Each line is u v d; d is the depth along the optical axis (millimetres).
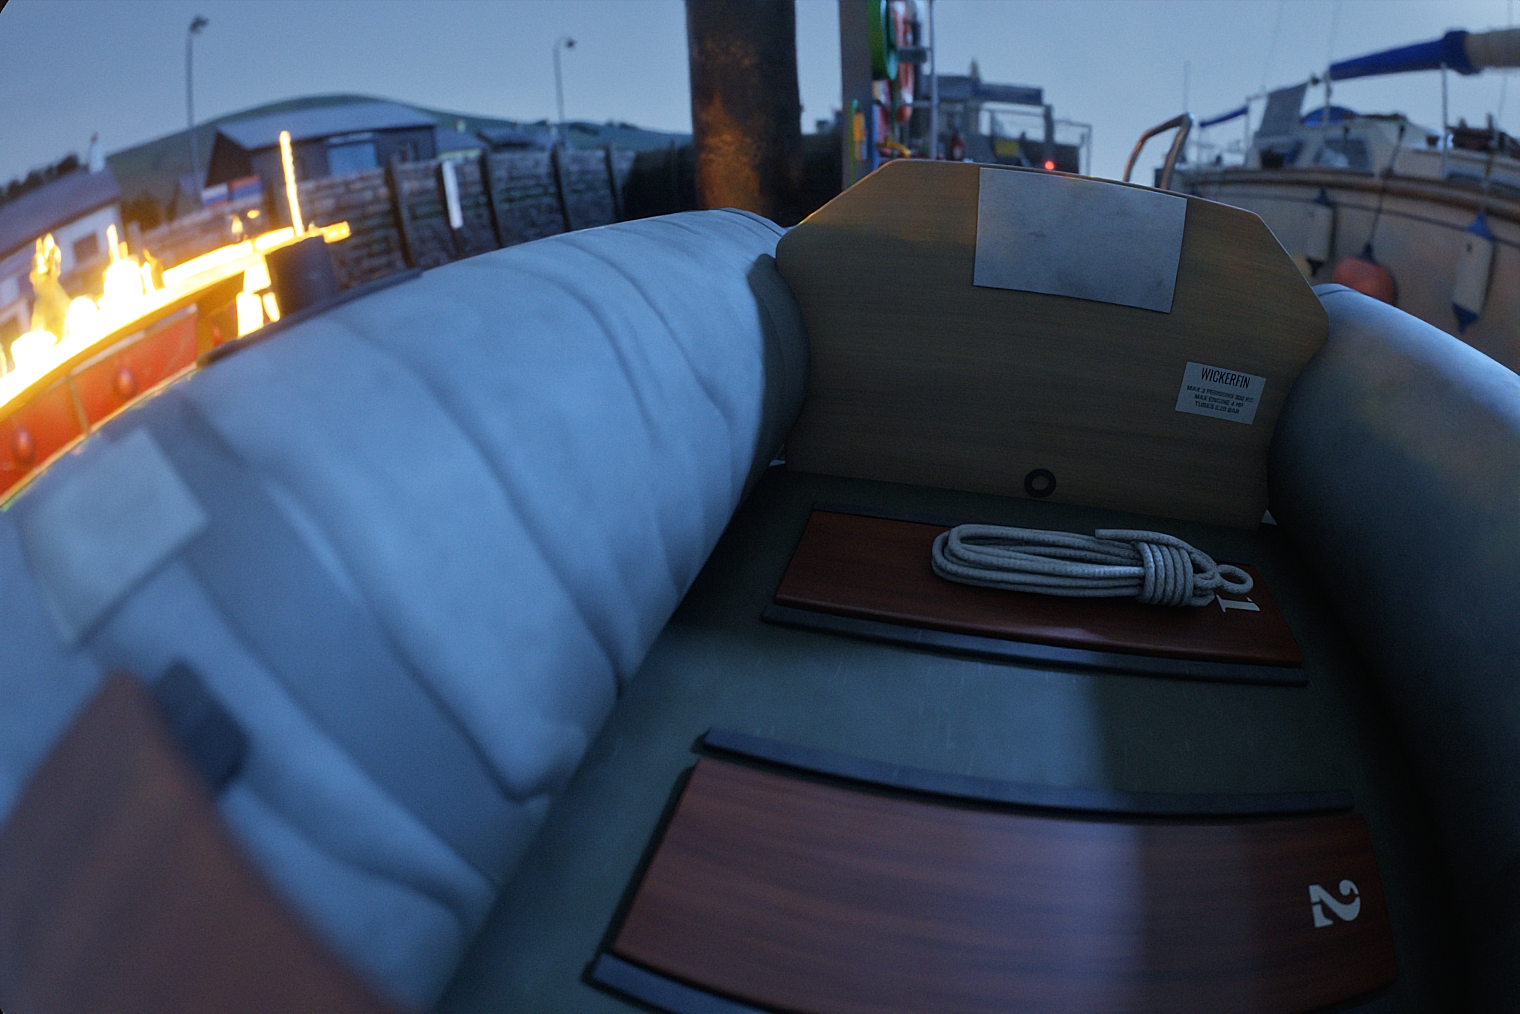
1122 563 459
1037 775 332
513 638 206
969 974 217
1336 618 405
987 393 578
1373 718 294
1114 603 454
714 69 1435
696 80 1504
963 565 482
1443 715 181
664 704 404
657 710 399
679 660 443
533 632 217
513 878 274
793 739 375
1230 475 529
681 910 258
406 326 215
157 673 81
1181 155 3996
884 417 632
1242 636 397
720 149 1607
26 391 313
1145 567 425
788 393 545
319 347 180
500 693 196
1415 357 278
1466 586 181
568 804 326
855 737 374
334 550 146
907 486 667
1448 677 183
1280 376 446
